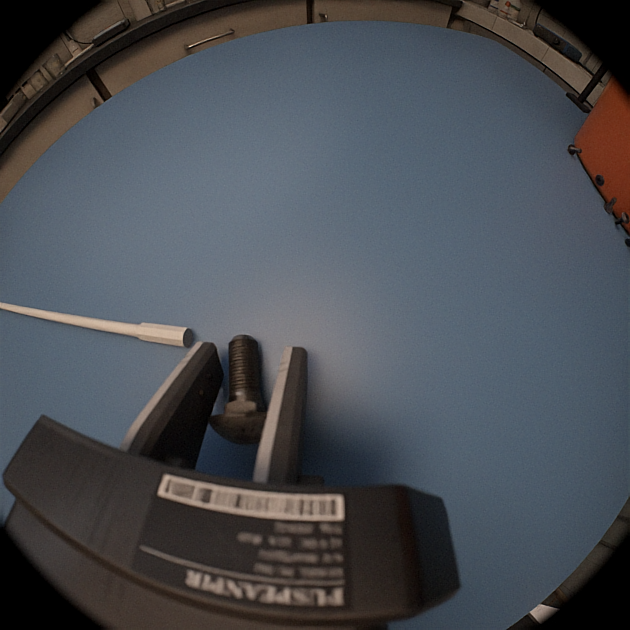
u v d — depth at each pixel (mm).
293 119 154
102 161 156
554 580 62
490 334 114
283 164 141
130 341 116
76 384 109
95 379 111
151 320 119
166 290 122
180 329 109
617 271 124
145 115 171
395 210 132
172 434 60
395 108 158
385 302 119
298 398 71
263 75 177
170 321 118
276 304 120
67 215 143
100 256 130
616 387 101
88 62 180
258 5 263
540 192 140
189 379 75
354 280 122
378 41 209
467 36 265
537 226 131
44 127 227
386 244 126
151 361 113
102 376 111
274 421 61
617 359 106
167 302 121
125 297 122
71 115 260
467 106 166
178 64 207
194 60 206
